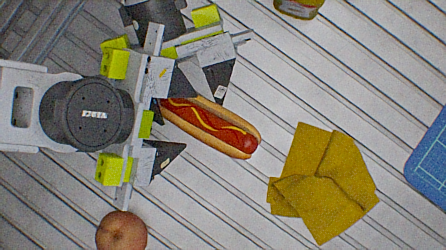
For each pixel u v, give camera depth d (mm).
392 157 1016
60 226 1025
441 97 1019
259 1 1024
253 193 1014
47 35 983
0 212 1025
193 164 1023
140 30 747
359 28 1023
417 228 1012
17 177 1015
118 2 1037
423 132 1017
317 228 1006
